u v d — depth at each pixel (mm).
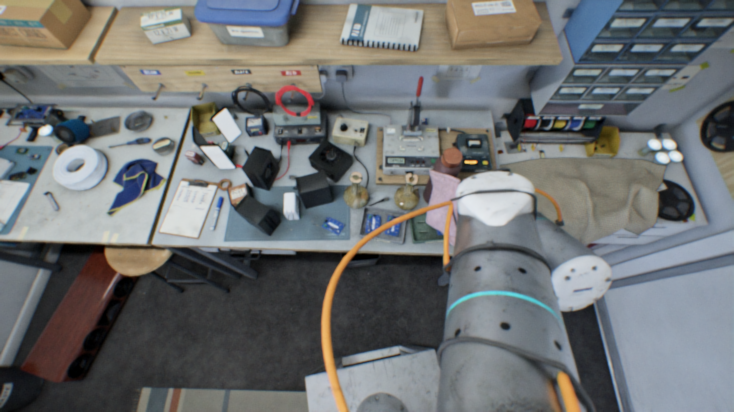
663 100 1161
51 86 1236
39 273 1884
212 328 1778
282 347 1724
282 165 1163
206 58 810
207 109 1250
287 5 737
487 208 369
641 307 1464
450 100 1210
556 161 1267
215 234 1064
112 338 1779
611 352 1629
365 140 1171
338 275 274
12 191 1162
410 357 882
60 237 1083
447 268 370
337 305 1801
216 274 1902
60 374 1565
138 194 1136
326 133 1181
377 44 788
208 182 1143
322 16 857
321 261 1908
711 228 1150
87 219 1106
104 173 1168
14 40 834
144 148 1219
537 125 1178
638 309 1480
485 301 264
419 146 1098
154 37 822
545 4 840
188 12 887
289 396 1626
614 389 1584
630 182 1194
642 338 1454
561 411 189
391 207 1078
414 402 838
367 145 1183
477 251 325
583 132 1250
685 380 1252
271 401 1620
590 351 1656
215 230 1070
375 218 1048
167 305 1840
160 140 1199
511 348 220
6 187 1170
